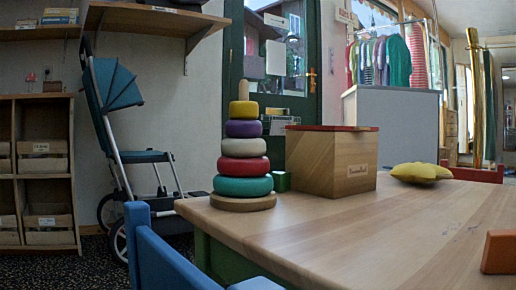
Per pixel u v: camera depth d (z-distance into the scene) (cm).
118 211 191.3
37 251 129.2
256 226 42.0
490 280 19.2
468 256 25.6
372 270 27.1
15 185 119.7
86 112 176.5
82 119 175.1
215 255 51.9
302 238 37.2
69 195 168.7
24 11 141.0
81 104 174.2
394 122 173.5
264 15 255.5
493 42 383.9
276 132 256.0
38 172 130.0
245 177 51.0
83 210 176.7
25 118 148.2
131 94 143.5
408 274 25.1
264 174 52.5
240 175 50.5
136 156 150.9
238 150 50.7
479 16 387.0
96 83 133.3
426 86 344.9
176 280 23.9
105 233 185.1
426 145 171.3
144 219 33.9
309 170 63.0
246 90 53.5
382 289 23.2
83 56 158.9
